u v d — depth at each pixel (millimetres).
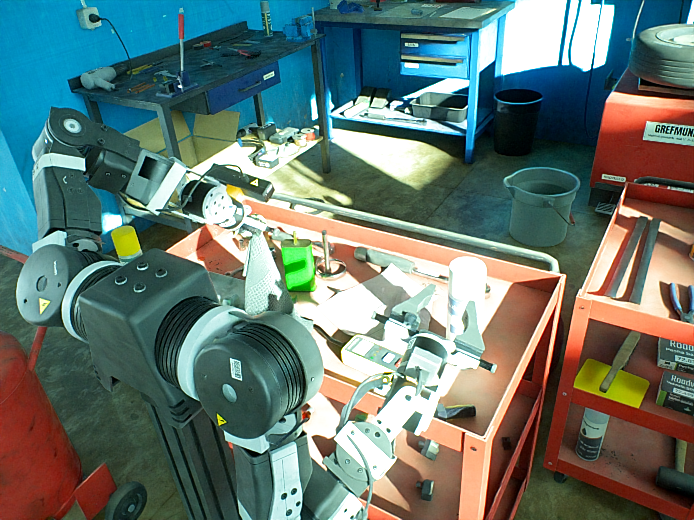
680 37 2745
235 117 3080
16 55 2440
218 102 2736
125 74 2846
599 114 3679
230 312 589
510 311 1218
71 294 651
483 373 1073
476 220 3095
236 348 522
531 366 1958
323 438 1388
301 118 4321
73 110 779
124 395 2186
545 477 1764
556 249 2806
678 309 1318
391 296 1288
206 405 564
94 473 1659
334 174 3716
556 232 2783
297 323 576
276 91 3990
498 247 1343
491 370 755
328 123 4154
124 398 2173
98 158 799
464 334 776
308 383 557
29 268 701
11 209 2806
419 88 4251
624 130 2747
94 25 2658
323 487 635
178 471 766
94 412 2124
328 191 3516
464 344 765
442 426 925
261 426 527
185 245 1481
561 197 2660
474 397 1026
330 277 1352
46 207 724
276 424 585
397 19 3438
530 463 1541
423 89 4238
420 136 4154
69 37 2621
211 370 544
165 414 625
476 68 3376
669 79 2568
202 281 626
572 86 3679
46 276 683
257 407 522
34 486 1473
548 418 1951
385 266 1373
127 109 2981
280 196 1646
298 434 580
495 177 3512
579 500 1692
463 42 3339
